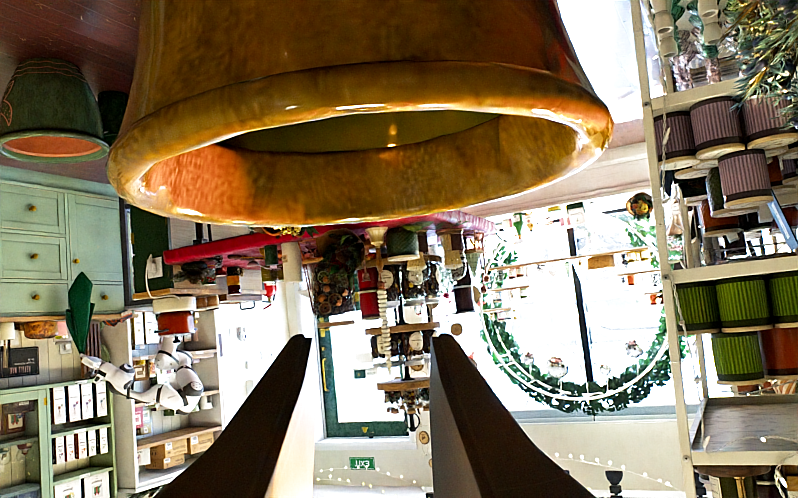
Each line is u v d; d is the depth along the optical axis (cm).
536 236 911.1
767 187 124.4
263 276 322.6
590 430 520.1
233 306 591.2
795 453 114.1
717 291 125.0
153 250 294.6
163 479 450.7
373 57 15.6
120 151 18.3
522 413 552.2
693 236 401.8
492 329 545.1
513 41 17.0
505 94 16.2
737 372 123.6
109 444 433.7
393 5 16.3
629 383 469.7
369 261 268.5
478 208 516.6
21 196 377.0
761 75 38.7
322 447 630.0
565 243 570.4
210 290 309.1
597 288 947.0
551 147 24.6
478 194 28.8
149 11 19.7
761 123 120.8
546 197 492.5
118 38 239.2
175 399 389.5
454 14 16.7
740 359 123.6
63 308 389.3
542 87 16.7
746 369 123.2
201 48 17.1
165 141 16.9
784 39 35.1
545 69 17.2
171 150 17.3
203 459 6.2
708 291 127.0
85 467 437.9
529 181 26.6
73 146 271.6
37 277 377.7
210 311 519.1
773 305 121.9
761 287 120.7
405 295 292.8
